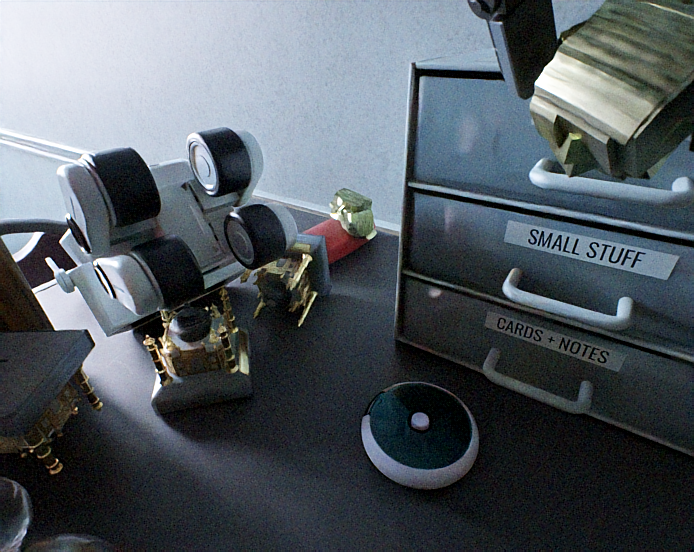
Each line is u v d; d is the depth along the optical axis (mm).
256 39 612
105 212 268
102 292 387
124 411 335
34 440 251
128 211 275
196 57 697
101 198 262
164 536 253
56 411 279
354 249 556
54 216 1442
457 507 266
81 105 976
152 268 272
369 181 628
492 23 141
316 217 666
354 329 421
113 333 392
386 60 521
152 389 355
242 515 263
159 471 290
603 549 244
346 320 434
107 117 940
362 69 544
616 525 255
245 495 274
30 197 1479
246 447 305
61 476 287
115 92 875
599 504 266
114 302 390
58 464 272
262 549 246
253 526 257
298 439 310
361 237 531
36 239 663
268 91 649
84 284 384
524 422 321
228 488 278
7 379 249
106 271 291
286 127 665
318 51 566
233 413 332
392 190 613
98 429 320
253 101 676
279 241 338
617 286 306
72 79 942
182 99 769
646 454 296
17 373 253
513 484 278
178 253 283
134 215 281
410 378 362
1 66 1101
